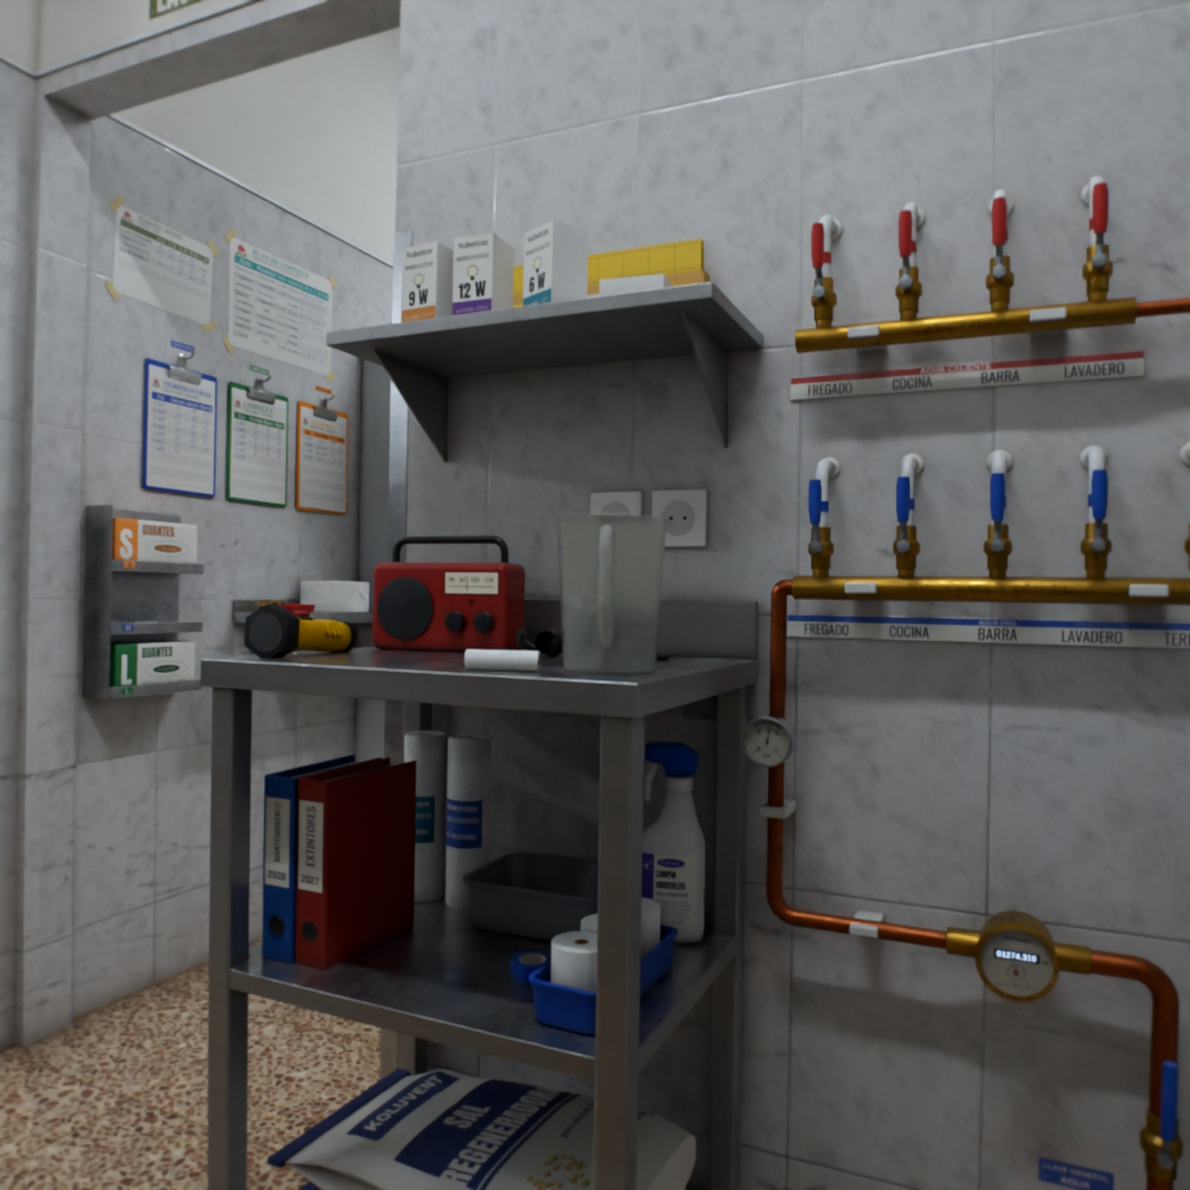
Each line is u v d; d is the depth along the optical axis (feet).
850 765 4.178
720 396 4.326
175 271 7.755
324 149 9.402
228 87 8.240
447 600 4.464
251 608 8.556
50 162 6.619
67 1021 6.818
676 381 4.546
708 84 4.498
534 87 4.897
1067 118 3.843
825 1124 4.198
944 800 4.011
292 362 9.034
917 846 4.054
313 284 9.285
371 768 4.241
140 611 7.486
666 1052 4.519
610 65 4.716
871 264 4.169
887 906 4.102
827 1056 4.200
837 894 4.193
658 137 4.602
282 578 8.956
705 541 4.449
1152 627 3.685
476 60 5.049
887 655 4.119
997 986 3.635
